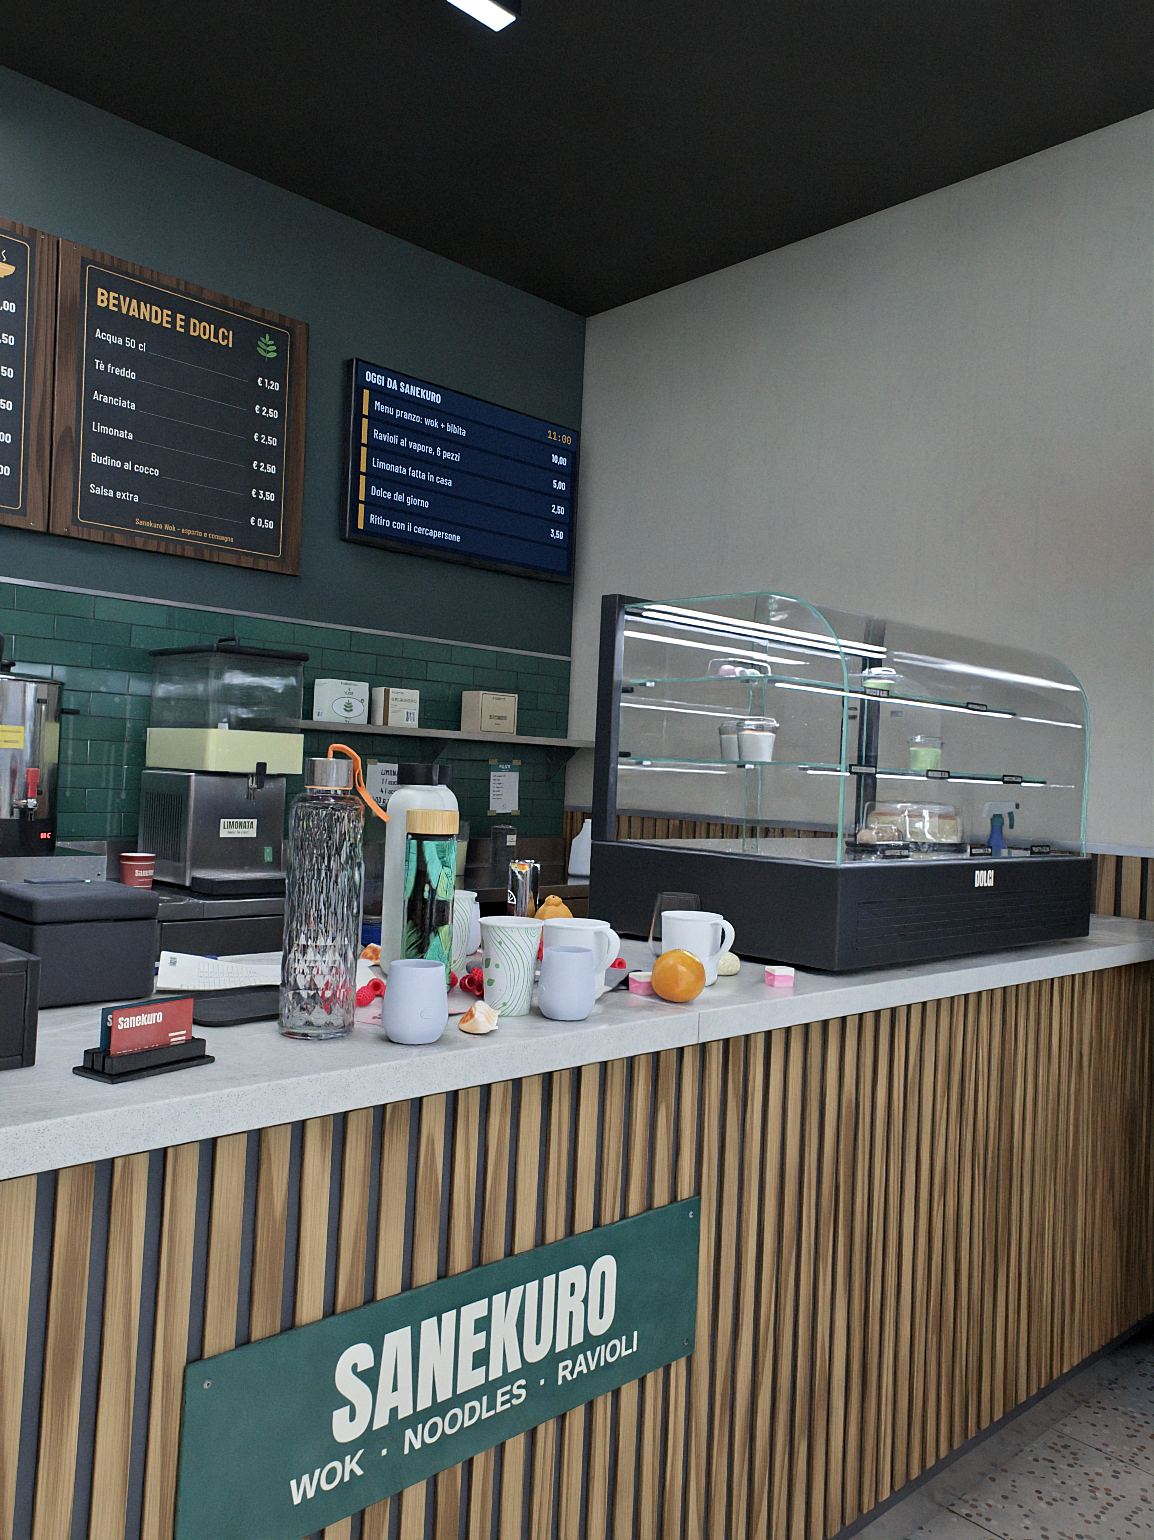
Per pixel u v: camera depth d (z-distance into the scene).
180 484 3.324
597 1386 1.420
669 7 2.656
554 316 4.317
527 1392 1.342
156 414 3.273
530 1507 1.368
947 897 1.989
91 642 3.198
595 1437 1.432
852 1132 1.798
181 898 2.829
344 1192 1.177
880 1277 1.860
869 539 3.506
